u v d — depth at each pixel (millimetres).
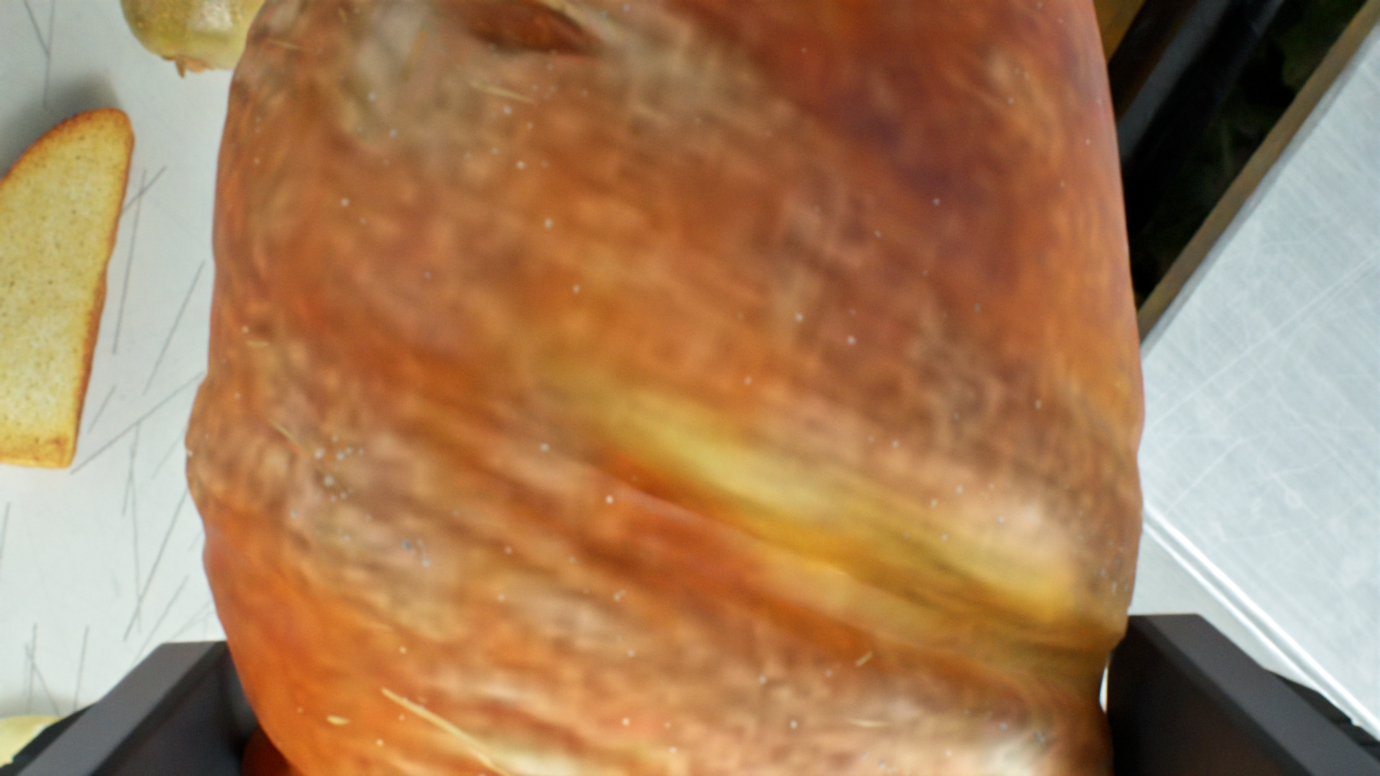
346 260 84
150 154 436
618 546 86
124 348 428
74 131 417
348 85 88
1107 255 100
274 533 92
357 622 91
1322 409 447
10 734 400
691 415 82
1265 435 444
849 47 86
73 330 411
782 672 87
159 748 98
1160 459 437
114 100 434
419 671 90
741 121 84
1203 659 105
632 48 84
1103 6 577
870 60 87
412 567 87
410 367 84
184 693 104
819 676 88
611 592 85
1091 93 101
